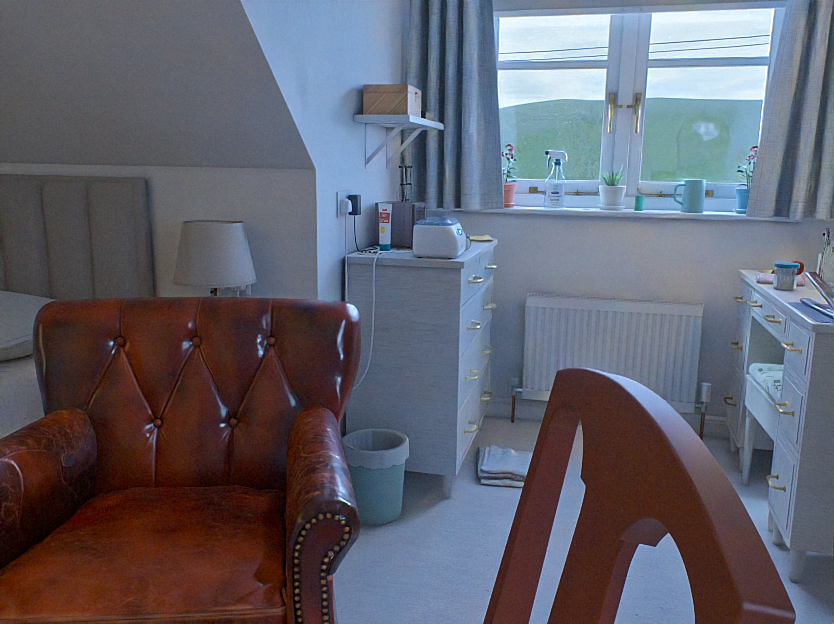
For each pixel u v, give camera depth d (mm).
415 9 2989
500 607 643
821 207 2773
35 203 2377
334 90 2323
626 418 452
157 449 1623
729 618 300
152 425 1630
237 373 1634
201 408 1625
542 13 3112
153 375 1622
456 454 2507
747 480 2718
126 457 1607
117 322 1629
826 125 2736
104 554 1249
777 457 2223
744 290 2849
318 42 2172
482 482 2684
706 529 332
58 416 1526
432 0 2959
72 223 2347
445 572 2110
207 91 1988
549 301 3175
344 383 1662
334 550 1110
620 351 3151
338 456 1322
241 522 1376
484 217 3274
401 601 1967
